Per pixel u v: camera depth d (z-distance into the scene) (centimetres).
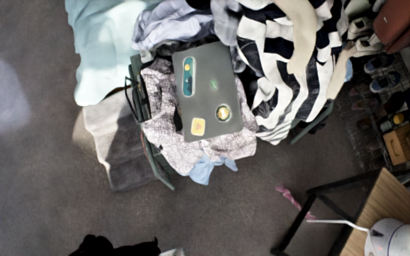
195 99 99.3
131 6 141.8
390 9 90.8
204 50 100.0
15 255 162.1
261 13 83.1
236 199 173.2
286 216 170.3
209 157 101.2
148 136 96.5
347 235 90.6
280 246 153.4
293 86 89.8
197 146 100.1
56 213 170.1
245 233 167.9
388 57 150.6
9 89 192.5
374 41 133.7
